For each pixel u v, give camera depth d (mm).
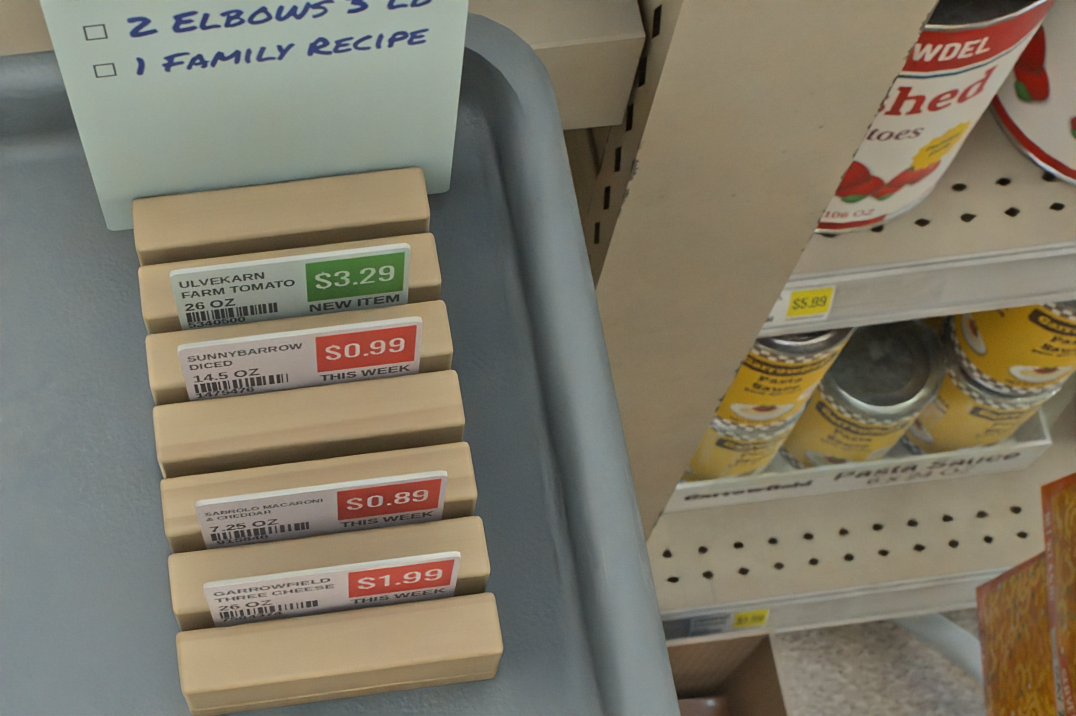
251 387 378
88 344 409
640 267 603
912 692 1234
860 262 851
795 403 976
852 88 505
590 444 374
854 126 527
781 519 1119
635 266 601
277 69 355
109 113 362
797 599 1101
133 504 395
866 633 1249
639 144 520
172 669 382
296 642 358
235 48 345
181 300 372
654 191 550
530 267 399
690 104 501
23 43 486
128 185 391
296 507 352
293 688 363
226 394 380
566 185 398
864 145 776
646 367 694
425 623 359
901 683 1237
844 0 460
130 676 382
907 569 1108
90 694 380
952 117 764
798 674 1238
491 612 360
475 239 419
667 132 515
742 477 1079
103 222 420
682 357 689
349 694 377
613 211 569
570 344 382
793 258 613
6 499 396
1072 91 815
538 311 395
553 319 387
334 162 394
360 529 372
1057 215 861
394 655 357
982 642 956
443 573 350
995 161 871
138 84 353
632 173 536
